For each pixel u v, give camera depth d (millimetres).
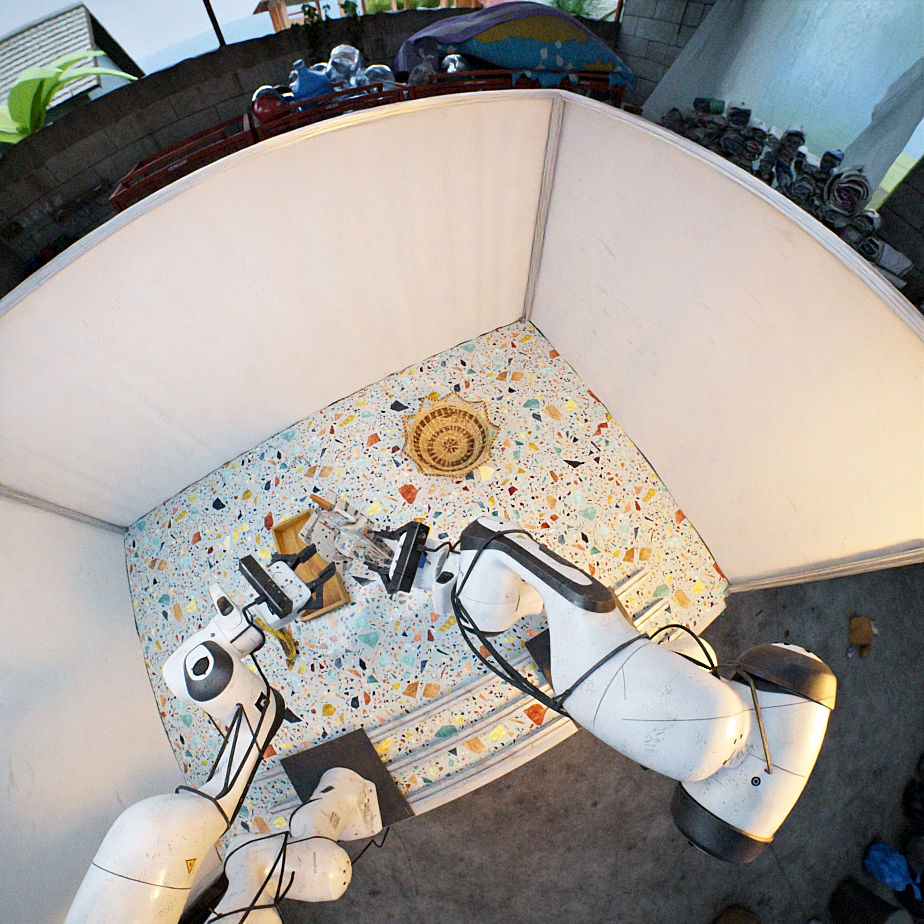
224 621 443
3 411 420
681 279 630
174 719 731
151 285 501
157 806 201
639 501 1022
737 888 952
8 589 454
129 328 534
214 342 713
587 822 1244
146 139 1546
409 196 677
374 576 943
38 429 512
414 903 1049
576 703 268
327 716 780
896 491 363
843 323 362
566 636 308
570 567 378
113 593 807
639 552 959
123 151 1505
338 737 730
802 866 937
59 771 365
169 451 878
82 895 108
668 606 891
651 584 920
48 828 280
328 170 534
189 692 334
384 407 1162
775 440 591
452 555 591
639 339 853
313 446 1108
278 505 1026
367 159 551
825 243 316
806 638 1549
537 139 663
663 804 1248
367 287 853
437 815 1287
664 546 964
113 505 866
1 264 1333
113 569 855
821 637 1537
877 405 357
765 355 537
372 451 1097
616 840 1183
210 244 520
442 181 676
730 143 1709
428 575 600
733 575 880
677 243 585
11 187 1138
